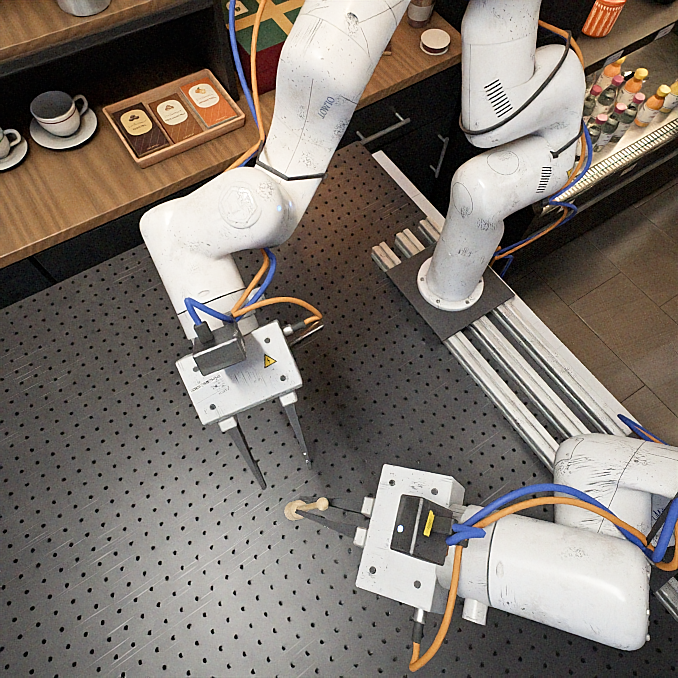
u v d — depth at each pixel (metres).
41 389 0.892
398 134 1.439
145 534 0.798
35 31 0.897
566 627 0.373
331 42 0.440
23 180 1.099
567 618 0.367
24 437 0.856
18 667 0.719
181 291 0.487
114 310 0.963
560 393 0.912
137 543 0.788
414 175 1.665
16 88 1.157
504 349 0.919
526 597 0.380
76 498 0.815
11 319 0.950
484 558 0.397
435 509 0.389
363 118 1.300
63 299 0.970
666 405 1.864
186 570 0.774
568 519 0.434
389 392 0.904
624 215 2.240
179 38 1.271
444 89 1.398
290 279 1.002
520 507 0.394
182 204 0.473
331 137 0.525
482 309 0.941
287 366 0.515
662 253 2.156
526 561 0.383
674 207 2.264
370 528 0.466
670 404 1.865
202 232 0.468
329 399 0.896
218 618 0.748
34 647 0.729
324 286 0.997
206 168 1.130
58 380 0.900
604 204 1.941
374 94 1.250
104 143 1.151
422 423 0.881
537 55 0.625
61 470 0.833
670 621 0.762
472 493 0.832
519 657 0.744
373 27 0.448
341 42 0.441
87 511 0.807
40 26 0.903
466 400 0.901
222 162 1.141
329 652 0.733
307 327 0.957
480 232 0.741
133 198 1.087
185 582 0.767
